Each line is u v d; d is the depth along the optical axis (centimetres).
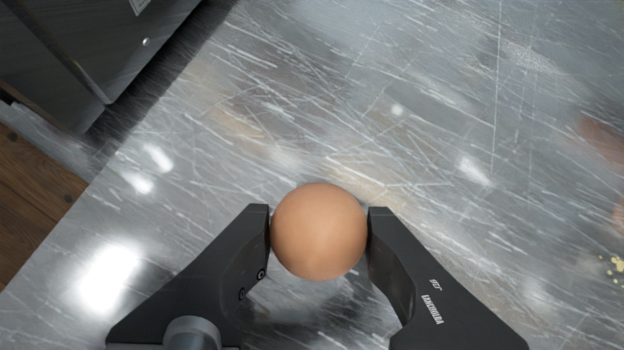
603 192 24.6
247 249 17.6
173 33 43.8
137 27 34.8
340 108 24.2
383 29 25.6
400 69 25.1
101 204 21.9
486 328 13.8
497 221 23.6
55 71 29.5
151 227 21.9
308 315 21.6
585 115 25.6
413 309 14.9
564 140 25.1
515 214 23.8
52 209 107.9
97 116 37.4
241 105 23.8
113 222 21.8
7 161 109.5
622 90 26.2
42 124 40.5
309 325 21.5
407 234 18.0
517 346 13.1
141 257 21.5
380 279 18.4
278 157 23.3
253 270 18.5
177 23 40.0
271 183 22.9
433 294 15.0
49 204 108.1
